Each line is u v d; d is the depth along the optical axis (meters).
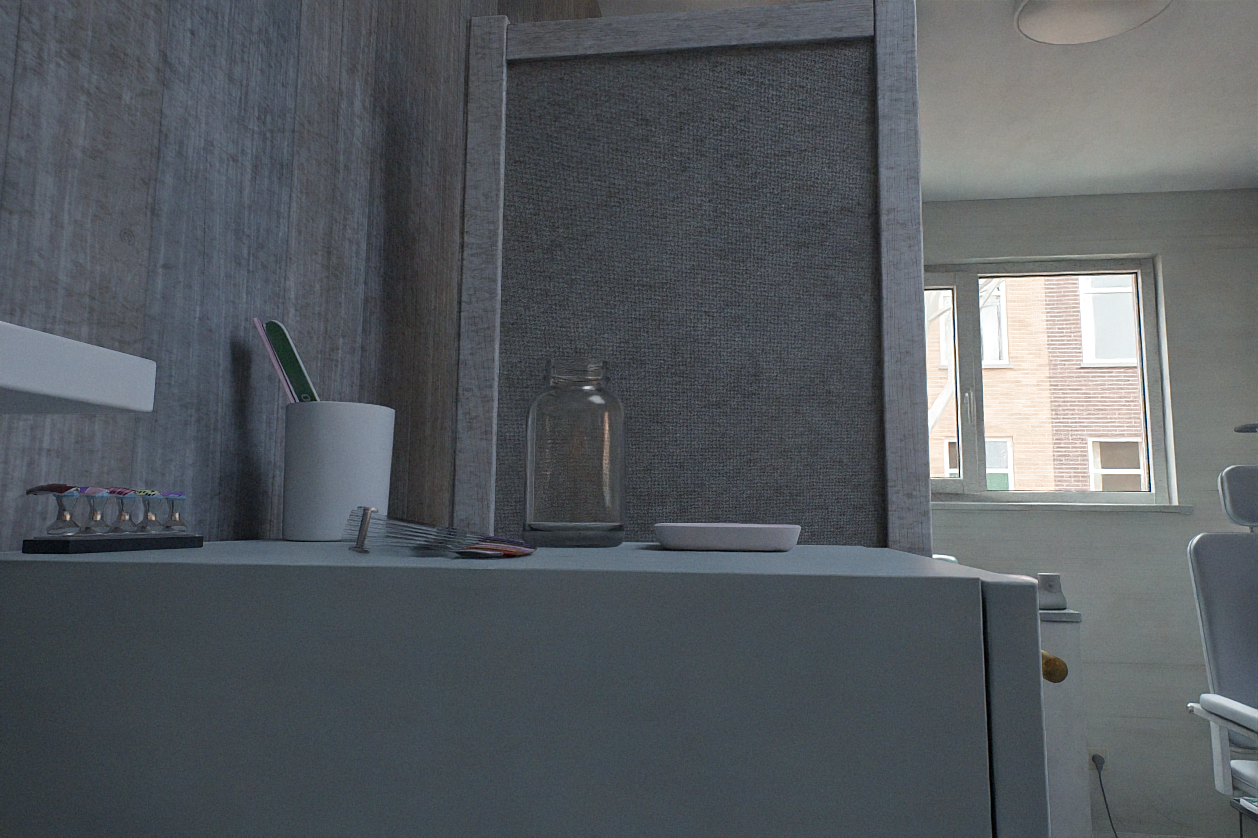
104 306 0.539
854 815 0.313
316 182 0.800
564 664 0.334
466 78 0.918
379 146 0.935
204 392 0.635
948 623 0.317
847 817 0.314
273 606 0.353
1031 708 0.311
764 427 0.834
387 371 0.951
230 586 0.357
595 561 0.395
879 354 0.827
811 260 0.848
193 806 0.348
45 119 0.496
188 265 0.618
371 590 0.349
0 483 0.465
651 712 0.328
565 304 0.877
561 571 0.339
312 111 0.794
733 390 0.842
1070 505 3.383
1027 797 0.308
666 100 0.889
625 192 0.883
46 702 0.362
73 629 0.364
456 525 0.855
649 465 0.844
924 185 3.492
